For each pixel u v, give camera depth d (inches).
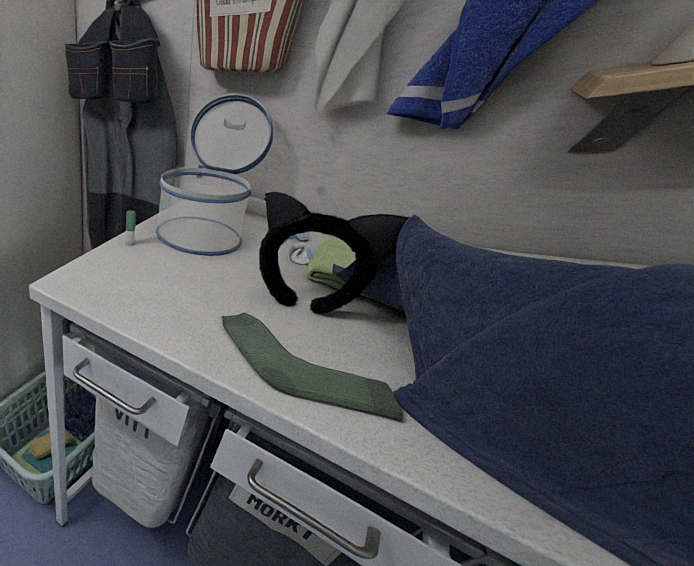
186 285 23.32
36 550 41.57
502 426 11.96
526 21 17.32
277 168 29.54
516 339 11.23
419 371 14.57
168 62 32.43
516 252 21.06
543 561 10.31
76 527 43.64
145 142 36.86
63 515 42.24
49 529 43.71
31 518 45.13
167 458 26.90
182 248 26.86
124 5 29.99
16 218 41.92
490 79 18.52
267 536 22.03
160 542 40.85
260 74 27.23
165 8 30.16
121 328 20.41
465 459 12.17
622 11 17.39
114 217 44.61
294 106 26.46
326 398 14.59
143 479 30.09
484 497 11.20
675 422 9.61
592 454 10.75
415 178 22.92
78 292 23.61
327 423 13.85
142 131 36.56
